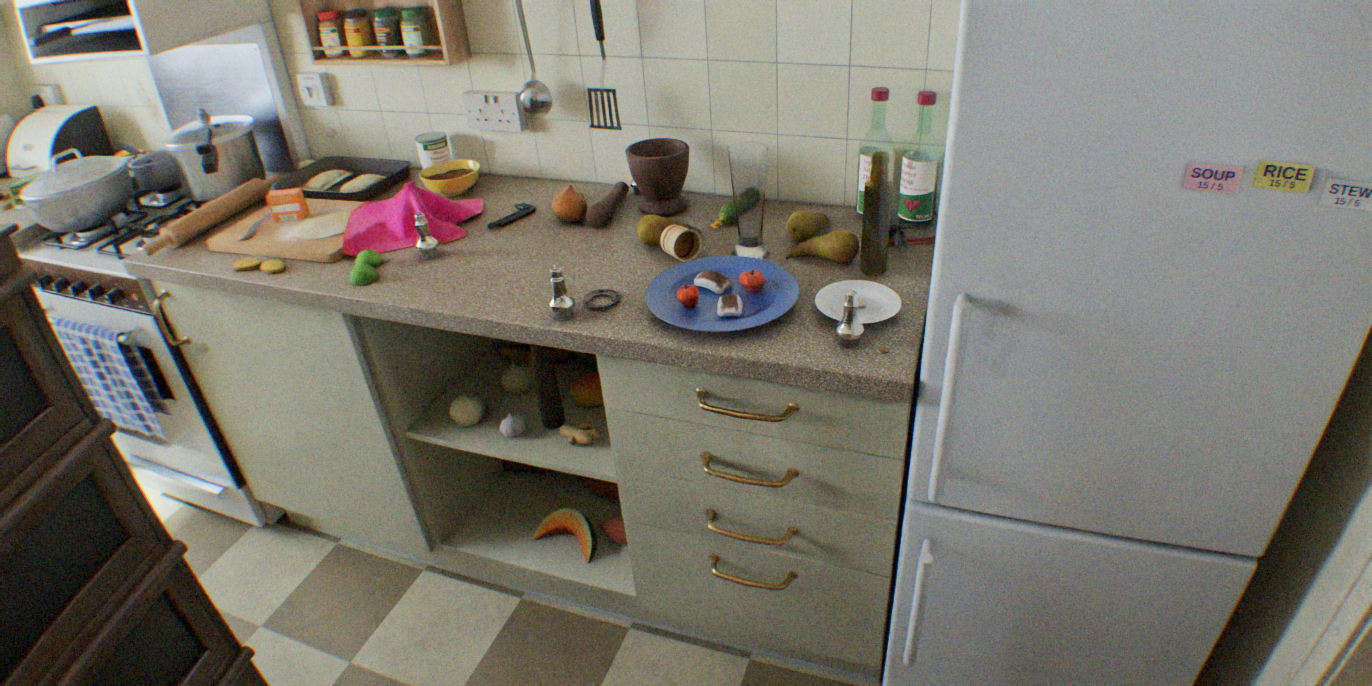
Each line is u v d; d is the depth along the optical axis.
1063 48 0.801
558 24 1.605
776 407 1.221
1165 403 0.981
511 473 1.995
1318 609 1.051
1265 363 0.910
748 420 1.254
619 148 1.718
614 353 1.210
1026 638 1.288
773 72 1.524
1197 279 0.885
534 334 1.241
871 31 1.427
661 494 1.415
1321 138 0.762
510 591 1.863
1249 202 0.821
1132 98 0.805
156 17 1.504
